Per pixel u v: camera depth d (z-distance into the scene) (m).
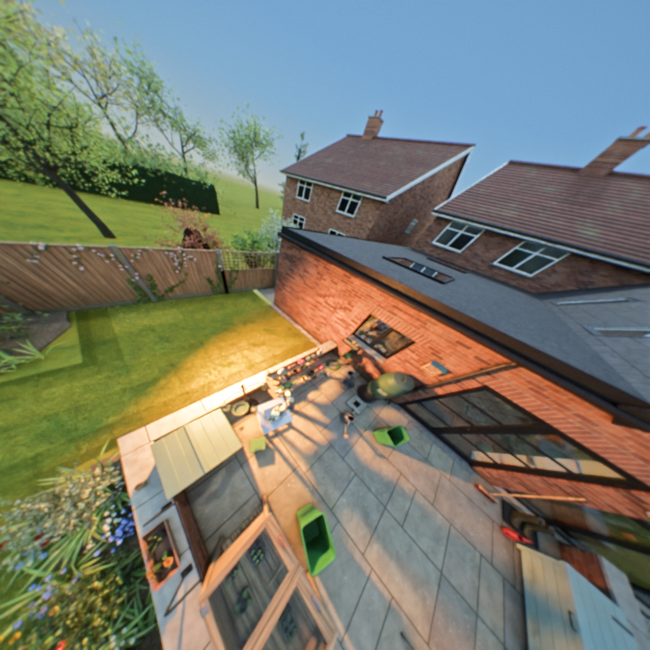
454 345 2.256
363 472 2.539
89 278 3.217
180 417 2.168
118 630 1.311
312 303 4.080
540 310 3.786
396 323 2.714
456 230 7.178
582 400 1.660
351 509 2.188
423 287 2.596
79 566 1.442
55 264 2.825
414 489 2.539
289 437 2.646
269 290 6.279
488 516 2.520
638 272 4.930
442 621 1.716
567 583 1.861
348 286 3.056
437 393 2.789
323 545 1.779
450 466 2.942
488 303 2.921
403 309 2.524
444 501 2.520
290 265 3.990
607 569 2.090
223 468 2.176
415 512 2.332
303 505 2.103
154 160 9.785
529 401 1.961
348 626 1.568
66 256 2.821
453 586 1.913
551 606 1.815
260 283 5.966
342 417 3.047
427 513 2.358
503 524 2.487
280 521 1.954
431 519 2.318
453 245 7.491
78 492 1.514
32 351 2.607
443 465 2.924
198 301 4.753
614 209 5.520
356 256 3.130
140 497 1.598
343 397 3.465
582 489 2.001
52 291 3.070
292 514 2.020
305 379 2.773
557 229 5.606
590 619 1.684
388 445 2.946
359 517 2.150
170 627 1.195
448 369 2.467
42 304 3.134
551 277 6.050
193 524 1.741
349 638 1.523
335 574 1.770
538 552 2.172
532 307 3.822
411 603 1.751
